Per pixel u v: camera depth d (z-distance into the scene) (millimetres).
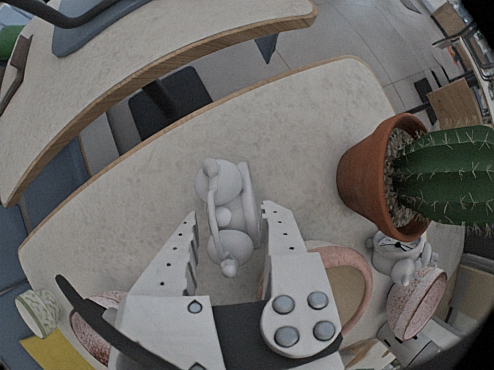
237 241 93
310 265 55
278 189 160
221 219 92
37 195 435
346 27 913
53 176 436
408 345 90
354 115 161
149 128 886
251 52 907
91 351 91
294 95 160
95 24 147
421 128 88
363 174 106
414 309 92
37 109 158
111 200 159
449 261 923
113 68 159
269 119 160
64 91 158
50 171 435
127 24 159
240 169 111
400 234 85
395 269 105
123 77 159
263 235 103
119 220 159
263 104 160
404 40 921
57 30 146
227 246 92
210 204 78
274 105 160
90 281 158
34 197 434
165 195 159
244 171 109
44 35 157
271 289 50
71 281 158
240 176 97
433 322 663
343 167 143
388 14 921
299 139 160
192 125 160
